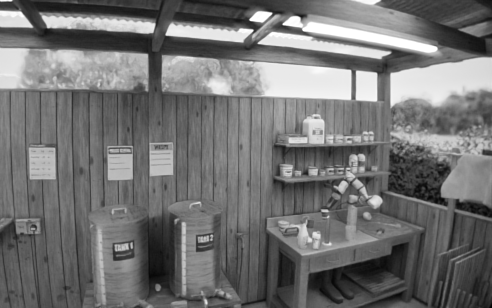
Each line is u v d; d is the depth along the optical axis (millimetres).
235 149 2739
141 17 2278
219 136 2687
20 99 2190
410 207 2897
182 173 2601
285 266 2960
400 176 3818
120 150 2431
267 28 2308
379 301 2799
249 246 2832
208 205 2420
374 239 2491
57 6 2071
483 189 1894
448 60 2492
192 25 2653
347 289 2670
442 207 2562
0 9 1953
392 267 3080
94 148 2375
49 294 2304
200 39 2617
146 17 2279
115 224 1962
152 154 2510
